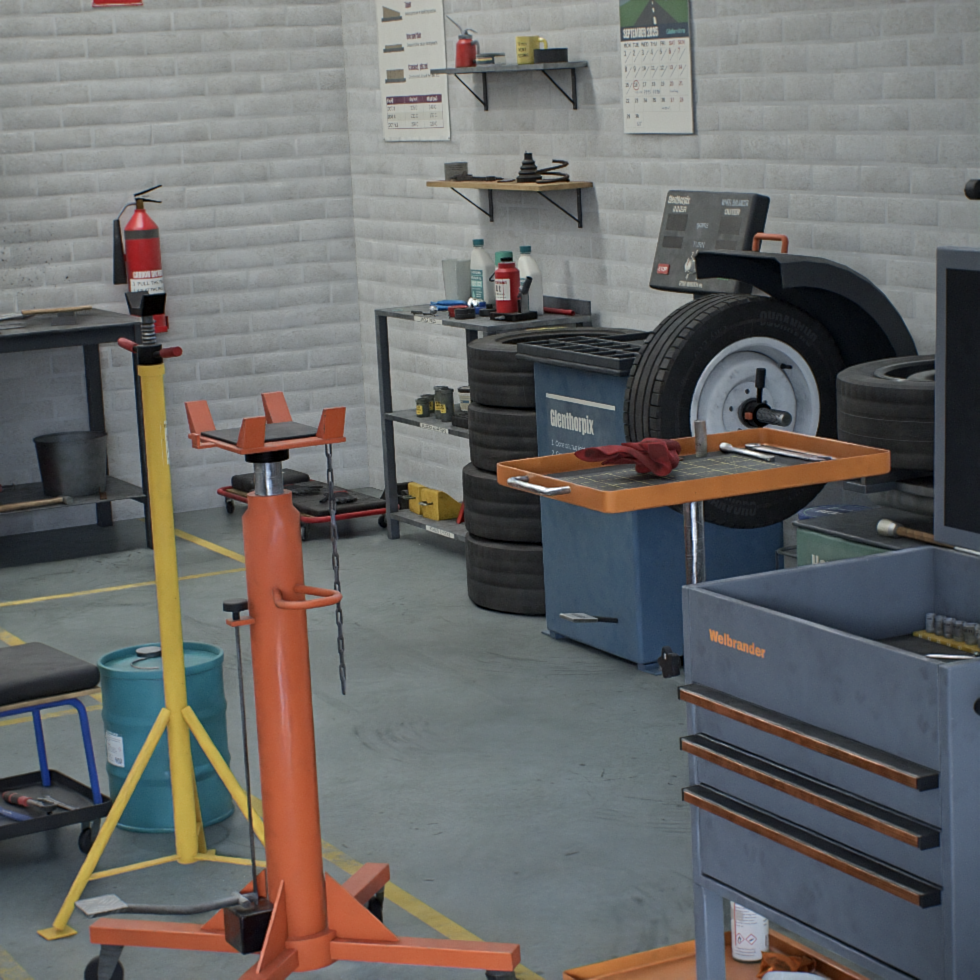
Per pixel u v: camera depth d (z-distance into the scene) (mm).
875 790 3293
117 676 5673
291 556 4421
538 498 7679
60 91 9508
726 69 7540
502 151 8904
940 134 6654
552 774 6019
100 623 7973
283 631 4432
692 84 7721
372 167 9913
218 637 7685
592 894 5139
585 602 7202
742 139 7511
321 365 10156
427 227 9532
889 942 3308
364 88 9890
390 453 9089
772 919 3561
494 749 6266
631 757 6130
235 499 9713
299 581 4442
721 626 3586
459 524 8820
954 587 3820
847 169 7047
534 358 7211
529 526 7705
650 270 8086
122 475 9825
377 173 9878
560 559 7307
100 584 8596
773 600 3729
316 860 4527
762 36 7346
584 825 5605
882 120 6873
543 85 8574
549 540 7354
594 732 6375
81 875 5076
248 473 9935
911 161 6779
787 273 6442
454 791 5921
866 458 4004
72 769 6285
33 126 9478
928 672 3151
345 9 9958
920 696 3173
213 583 8512
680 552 6972
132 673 5653
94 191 9622
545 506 7350
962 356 3770
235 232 9910
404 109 9569
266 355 10039
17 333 8820
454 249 9350
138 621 7973
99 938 4685
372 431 10234
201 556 9006
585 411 7059
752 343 6654
